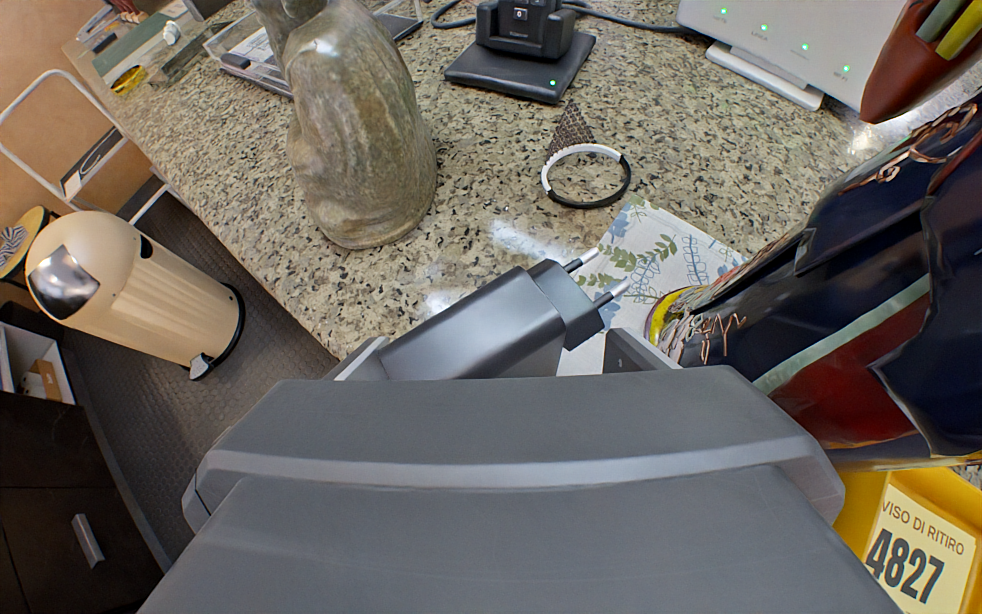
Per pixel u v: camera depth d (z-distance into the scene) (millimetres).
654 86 268
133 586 655
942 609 96
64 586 509
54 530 592
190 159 309
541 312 108
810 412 65
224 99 348
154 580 720
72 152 1146
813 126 235
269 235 249
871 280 52
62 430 850
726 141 236
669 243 207
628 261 205
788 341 76
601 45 299
